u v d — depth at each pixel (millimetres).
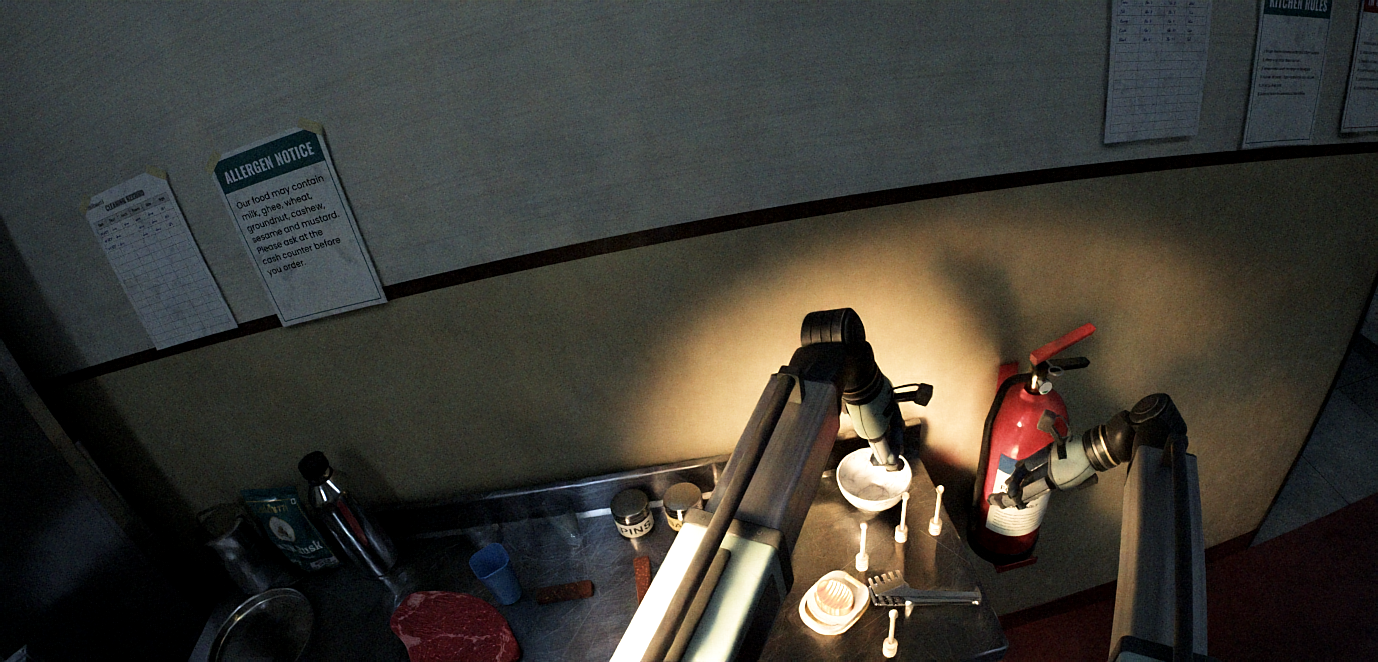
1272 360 1144
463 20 713
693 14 735
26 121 675
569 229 887
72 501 881
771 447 560
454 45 730
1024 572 1471
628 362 1021
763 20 744
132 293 860
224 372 971
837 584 925
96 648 1111
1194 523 489
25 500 859
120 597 1031
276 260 862
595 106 792
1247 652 1335
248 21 671
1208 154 864
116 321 891
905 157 858
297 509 1035
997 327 1034
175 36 662
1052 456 763
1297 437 1317
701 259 929
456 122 786
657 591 469
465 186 837
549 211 869
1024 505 780
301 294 898
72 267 823
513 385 1030
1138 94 802
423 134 790
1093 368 1105
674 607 424
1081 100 814
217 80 707
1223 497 1414
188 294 876
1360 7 699
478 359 997
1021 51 773
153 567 1000
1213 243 963
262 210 816
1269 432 1286
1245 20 733
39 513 881
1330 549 1479
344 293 904
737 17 740
